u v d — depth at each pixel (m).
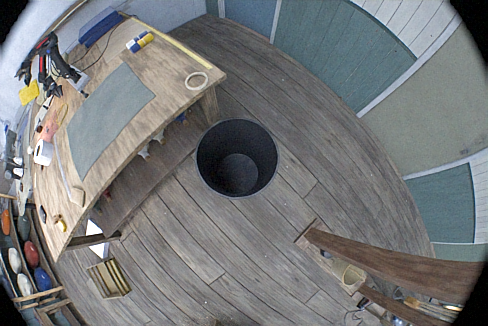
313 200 1.305
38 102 0.626
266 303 1.100
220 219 1.269
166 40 0.723
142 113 0.612
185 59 0.678
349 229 1.243
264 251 1.214
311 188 1.327
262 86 1.541
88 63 0.727
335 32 0.979
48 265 0.885
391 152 1.352
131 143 0.582
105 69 0.692
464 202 0.442
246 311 1.080
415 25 0.324
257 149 1.112
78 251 1.117
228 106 1.484
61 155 0.569
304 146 1.408
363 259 0.499
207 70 0.659
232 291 1.130
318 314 1.046
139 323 0.972
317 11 0.920
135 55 0.703
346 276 1.038
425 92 0.619
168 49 0.701
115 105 0.624
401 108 0.948
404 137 1.085
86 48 0.792
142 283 1.109
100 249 1.084
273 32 1.520
